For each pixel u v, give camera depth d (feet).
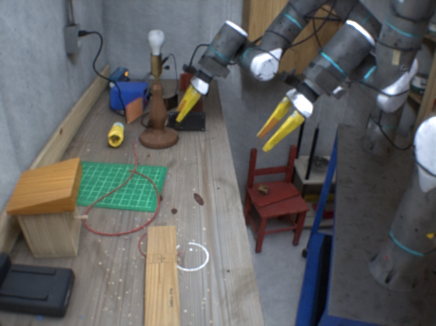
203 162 3.642
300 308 4.612
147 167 3.485
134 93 4.556
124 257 2.435
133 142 3.906
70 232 2.291
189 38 5.679
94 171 3.362
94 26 4.831
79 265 2.319
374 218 3.074
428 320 2.059
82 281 2.197
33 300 1.858
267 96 6.385
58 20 3.381
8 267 2.022
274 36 3.602
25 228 2.148
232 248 2.595
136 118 4.501
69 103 3.962
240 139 6.831
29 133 2.869
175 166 3.546
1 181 2.349
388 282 2.359
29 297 1.853
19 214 2.023
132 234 2.653
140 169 3.445
